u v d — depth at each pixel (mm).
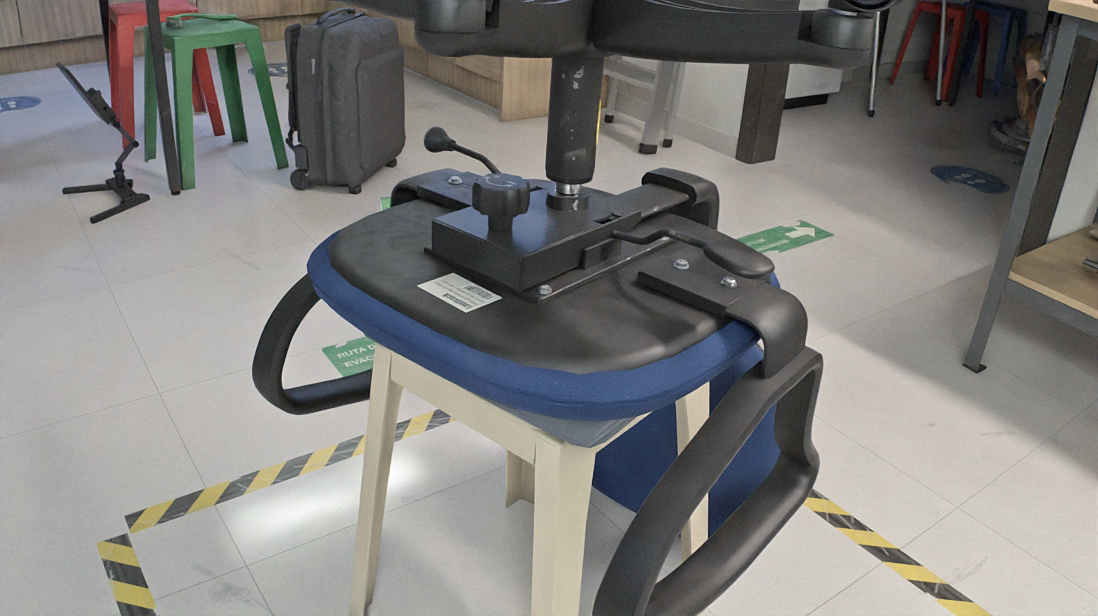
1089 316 1572
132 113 2761
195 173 2610
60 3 3613
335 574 1208
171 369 1642
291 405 1007
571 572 867
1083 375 1823
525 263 774
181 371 1639
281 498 1341
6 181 2492
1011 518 1387
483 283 817
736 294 805
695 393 980
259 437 1475
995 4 4433
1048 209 2134
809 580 1249
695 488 707
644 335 747
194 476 1370
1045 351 1912
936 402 1697
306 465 1417
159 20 2207
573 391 689
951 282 2217
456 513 1340
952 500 1425
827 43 639
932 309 2068
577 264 840
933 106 4008
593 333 744
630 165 2884
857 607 1203
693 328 767
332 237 917
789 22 652
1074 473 1503
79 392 1551
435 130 1001
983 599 1221
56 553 1189
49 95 3379
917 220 2608
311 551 1244
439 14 554
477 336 728
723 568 863
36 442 1410
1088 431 1627
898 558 1296
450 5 551
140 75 3701
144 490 1329
